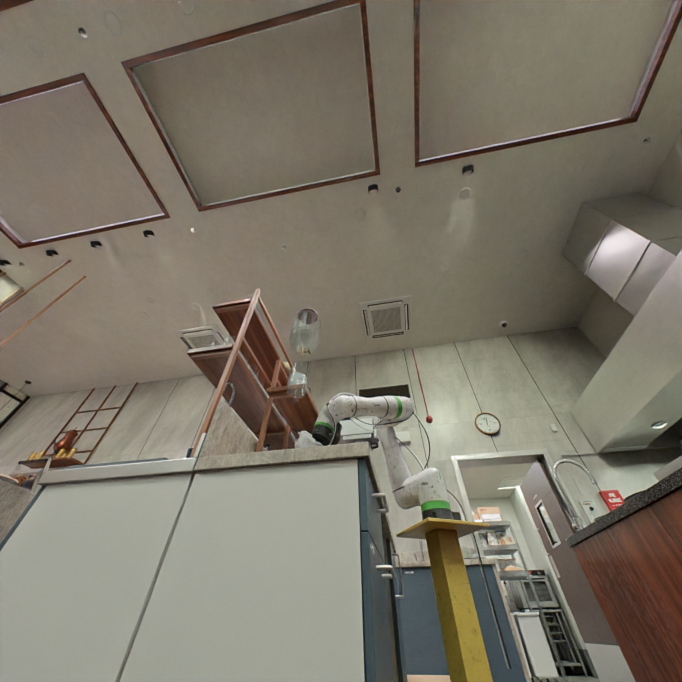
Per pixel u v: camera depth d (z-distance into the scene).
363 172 3.257
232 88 2.851
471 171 3.238
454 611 1.012
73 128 3.069
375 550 0.748
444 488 1.319
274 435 1.747
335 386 4.931
